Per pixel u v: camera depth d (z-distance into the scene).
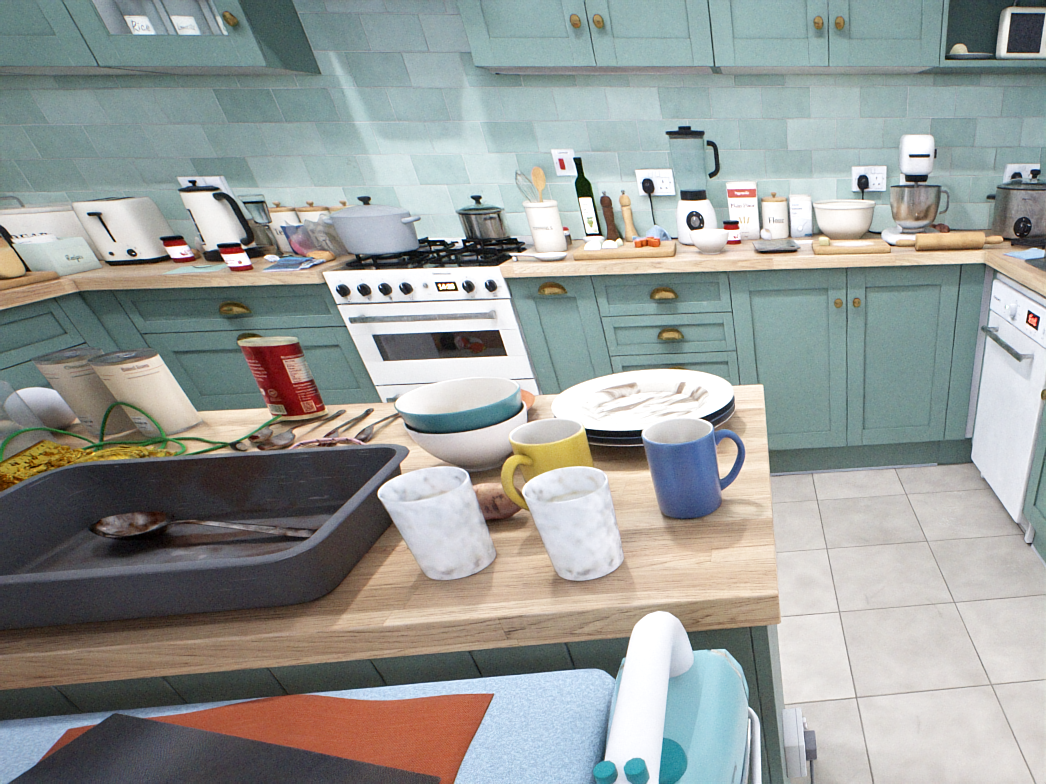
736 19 2.055
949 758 1.573
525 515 0.738
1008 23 2.238
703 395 0.962
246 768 0.481
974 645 1.920
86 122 2.237
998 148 2.627
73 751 0.495
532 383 2.417
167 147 2.304
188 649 0.564
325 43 2.190
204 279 2.068
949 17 2.342
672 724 0.441
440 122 2.356
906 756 1.579
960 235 2.305
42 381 1.951
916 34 2.134
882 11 2.087
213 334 2.202
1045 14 2.236
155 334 2.180
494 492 0.706
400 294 2.186
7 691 0.581
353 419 0.972
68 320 2.038
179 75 2.195
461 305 2.224
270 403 0.956
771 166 2.567
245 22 1.916
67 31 1.882
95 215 2.099
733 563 0.653
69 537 0.696
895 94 2.473
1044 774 1.532
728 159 2.535
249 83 2.228
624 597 0.606
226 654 0.572
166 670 0.575
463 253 2.264
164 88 2.210
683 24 2.046
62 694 0.592
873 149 2.575
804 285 2.342
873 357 2.546
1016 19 2.232
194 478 0.729
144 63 1.943
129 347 2.194
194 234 2.470
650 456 0.685
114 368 0.881
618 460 0.860
